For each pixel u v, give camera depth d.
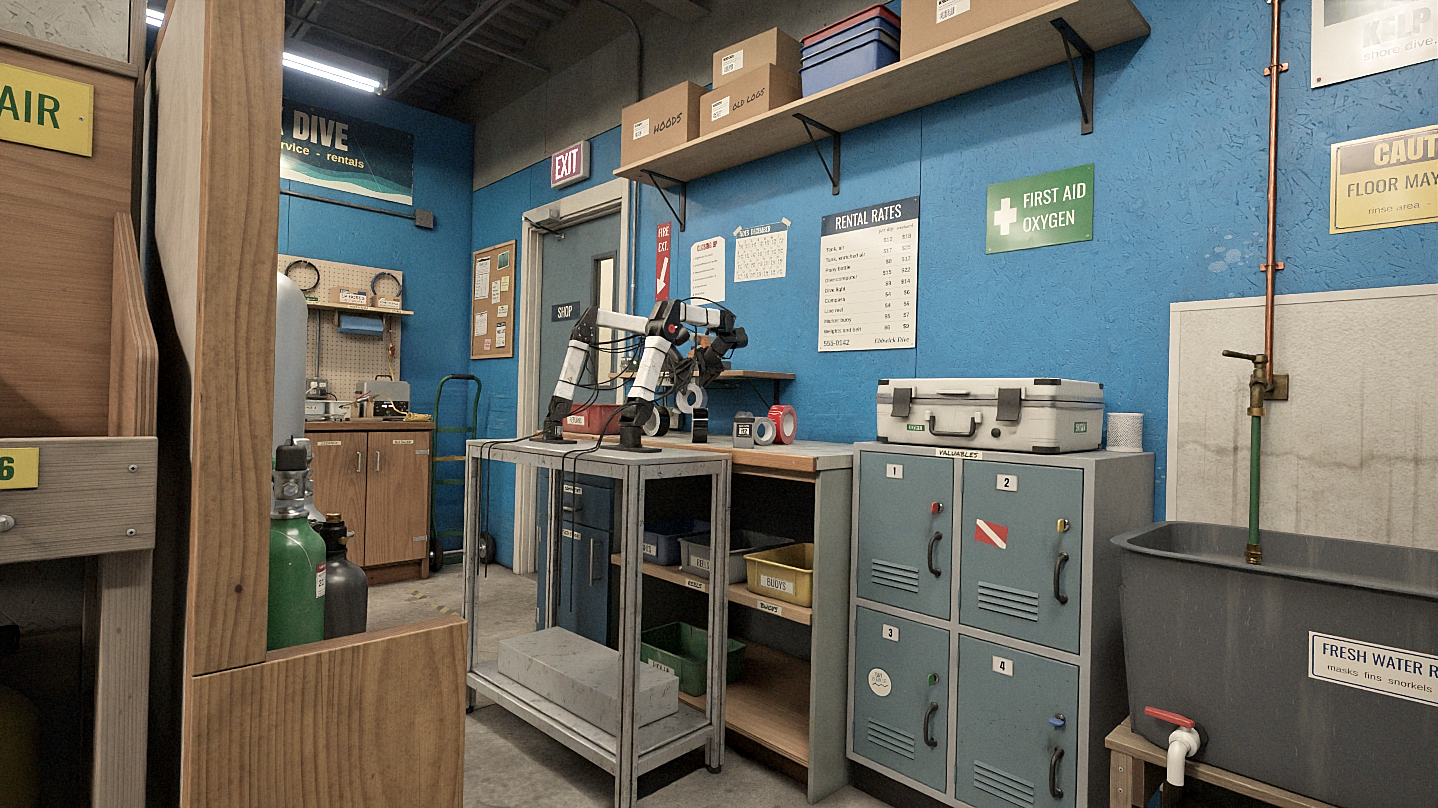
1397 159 1.470
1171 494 1.750
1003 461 1.610
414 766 0.839
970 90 2.156
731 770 1.993
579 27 3.861
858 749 1.878
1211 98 1.712
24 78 0.922
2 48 0.910
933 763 1.720
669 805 1.813
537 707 2.036
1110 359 1.862
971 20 1.882
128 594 0.688
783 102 2.461
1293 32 1.600
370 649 0.802
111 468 0.663
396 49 4.384
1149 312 1.798
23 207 0.926
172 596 0.799
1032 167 2.022
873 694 1.848
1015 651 1.581
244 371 0.714
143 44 1.050
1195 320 1.723
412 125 4.455
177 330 0.818
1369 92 1.505
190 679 0.690
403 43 4.306
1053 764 1.478
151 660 0.939
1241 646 1.187
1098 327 1.885
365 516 3.738
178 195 0.839
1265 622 1.162
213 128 0.693
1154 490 1.782
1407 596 1.037
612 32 3.629
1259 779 1.180
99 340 0.980
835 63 2.209
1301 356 1.575
